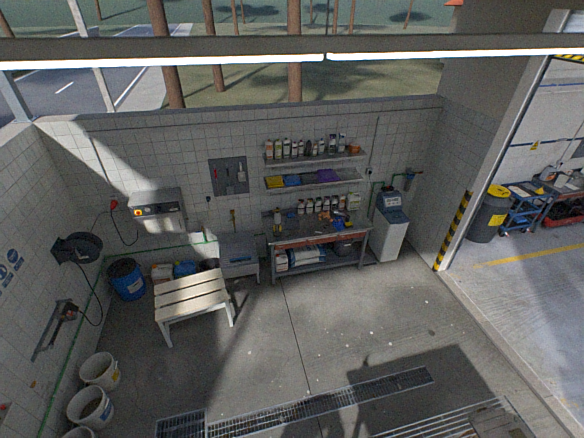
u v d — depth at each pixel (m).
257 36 1.085
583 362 3.466
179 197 3.579
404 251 4.947
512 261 4.792
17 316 2.388
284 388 3.190
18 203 2.575
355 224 4.079
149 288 4.250
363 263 4.704
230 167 3.705
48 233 2.926
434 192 4.324
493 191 4.720
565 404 3.102
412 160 4.372
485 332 3.762
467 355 3.514
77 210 3.529
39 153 2.957
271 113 3.442
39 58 0.959
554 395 3.171
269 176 3.934
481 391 3.193
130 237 3.980
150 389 3.163
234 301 4.090
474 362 3.448
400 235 4.443
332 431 2.880
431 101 3.859
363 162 4.176
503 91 3.073
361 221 4.136
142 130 3.171
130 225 3.871
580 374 3.353
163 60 1.047
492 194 4.693
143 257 4.232
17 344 2.349
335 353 3.512
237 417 2.971
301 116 3.551
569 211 5.568
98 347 3.531
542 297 4.218
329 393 3.178
